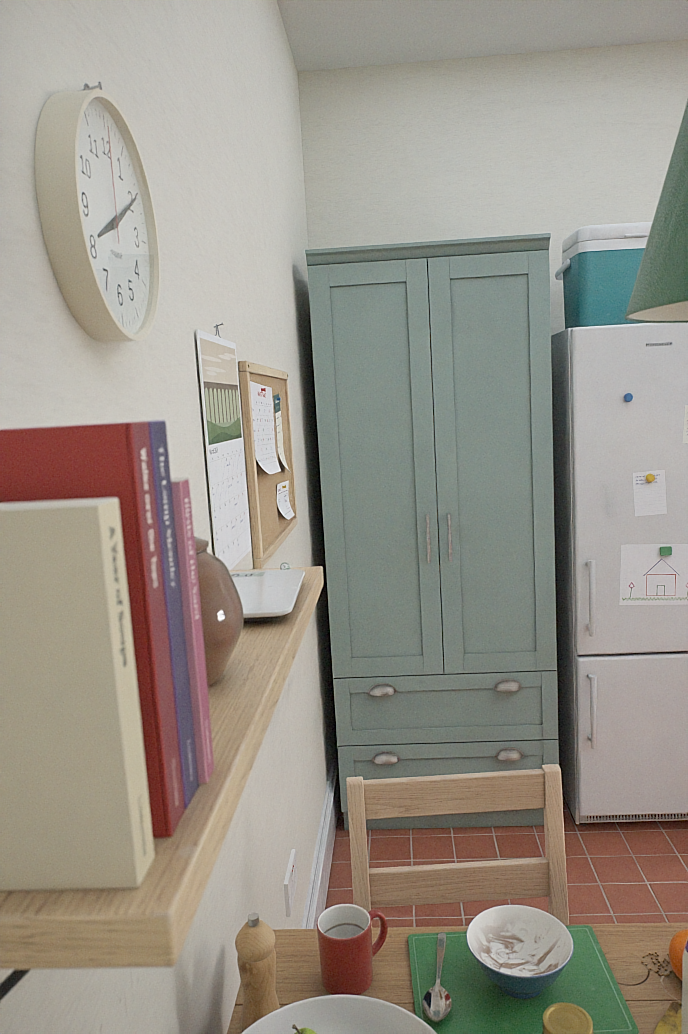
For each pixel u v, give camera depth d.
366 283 2.558
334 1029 0.969
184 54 1.277
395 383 2.610
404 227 3.108
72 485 0.410
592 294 2.616
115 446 0.406
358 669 2.758
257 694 0.651
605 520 2.590
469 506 2.659
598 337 2.503
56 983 0.674
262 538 1.714
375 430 2.637
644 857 2.635
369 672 2.758
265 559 1.694
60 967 0.379
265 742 1.698
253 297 1.815
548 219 3.076
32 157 0.704
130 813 0.387
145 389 0.993
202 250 1.336
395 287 2.563
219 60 1.556
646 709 2.680
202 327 1.310
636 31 2.864
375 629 2.741
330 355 2.599
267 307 2.016
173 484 0.471
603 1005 1.053
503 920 1.158
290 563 2.209
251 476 1.622
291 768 2.047
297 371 2.584
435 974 1.127
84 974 0.731
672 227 0.657
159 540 0.441
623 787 2.726
